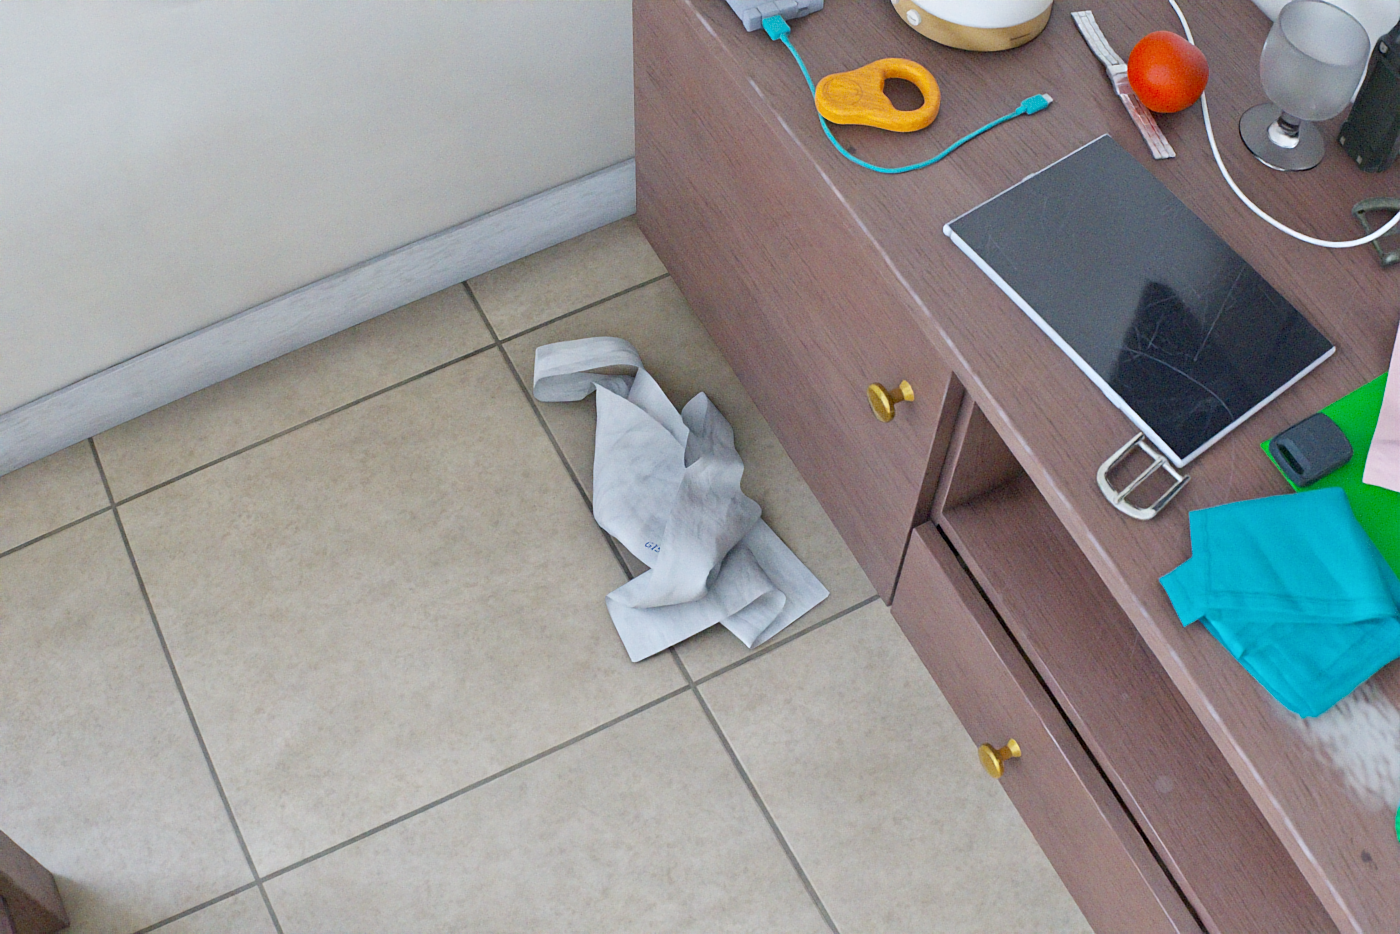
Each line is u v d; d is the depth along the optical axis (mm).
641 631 1541
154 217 1470
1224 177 1149
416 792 1461
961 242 1100
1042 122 1173
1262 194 1141
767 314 1408
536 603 1567
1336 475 1008
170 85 1351
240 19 1332
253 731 1490
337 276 1667
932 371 1136
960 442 1190
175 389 1674
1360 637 934
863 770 1478
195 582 1574
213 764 1470
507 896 1409
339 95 1468
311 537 1603
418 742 1488
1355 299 1090
